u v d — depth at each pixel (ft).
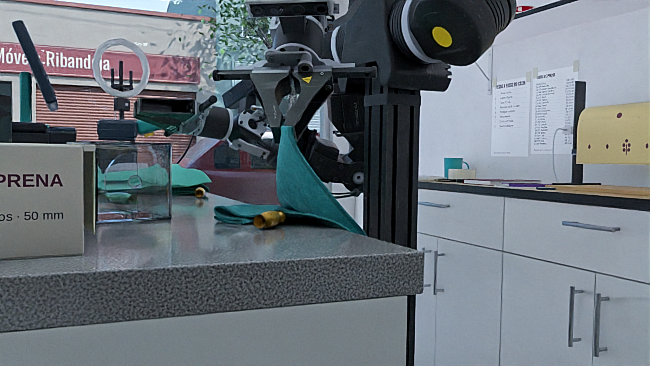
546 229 5.463
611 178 6.119
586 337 5.049
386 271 1.312
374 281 1.301
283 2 1.993
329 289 1.258
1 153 1.146
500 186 6.011
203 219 1.961
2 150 1.147
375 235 2.929
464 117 8.368
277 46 2.097
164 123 3.187
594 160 5.592
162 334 1.123
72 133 4.720
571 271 5.195
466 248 6.556
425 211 7.300
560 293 5.312
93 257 1.207
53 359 1.049
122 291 1.090
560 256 5.310
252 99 3.465
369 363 1.306
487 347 6.238
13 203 1.160
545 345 5.482
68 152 1.205
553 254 5.386
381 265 1.306
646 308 4.525
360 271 1.286
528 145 7.211
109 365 1.088
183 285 1.134
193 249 1.330
